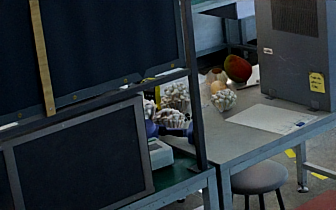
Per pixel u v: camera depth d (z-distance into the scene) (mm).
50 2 2008
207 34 6129
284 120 2863
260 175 3117
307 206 2658
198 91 2414
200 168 2492
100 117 2178
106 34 2153
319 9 2800
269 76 3114
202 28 6082
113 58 2182
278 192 3196
